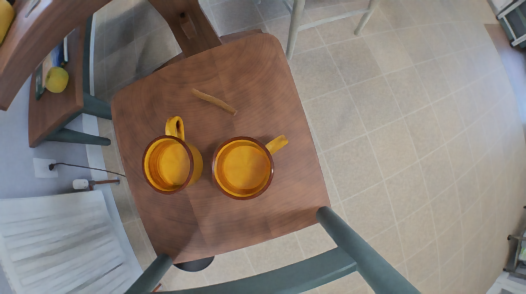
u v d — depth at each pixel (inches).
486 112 33.57
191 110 14.90
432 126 32.95
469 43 35.91
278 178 14.36
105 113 21.59
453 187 31.52
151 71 33.91
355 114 33.07
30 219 10.36
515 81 35.42
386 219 30.97
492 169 31.87
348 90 33.55
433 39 35.43
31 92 15.31
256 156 14.36
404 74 34.12
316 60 34.16
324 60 34.18
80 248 16.47
